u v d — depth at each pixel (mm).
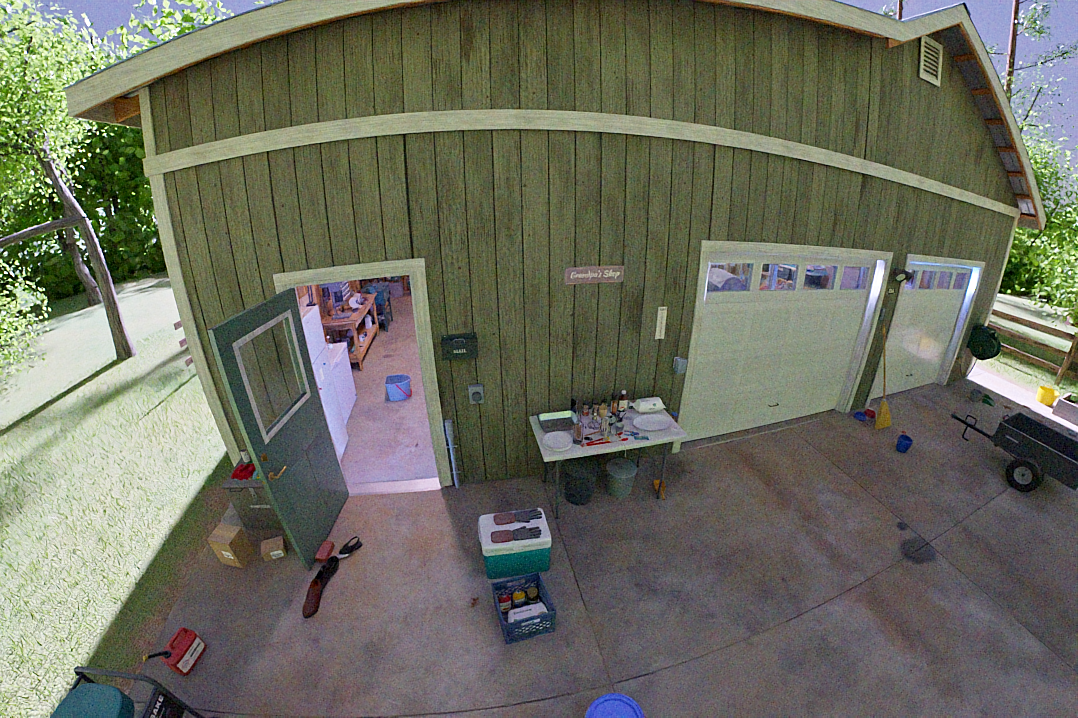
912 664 1572
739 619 2189
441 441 3425
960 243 3802
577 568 2748
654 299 3276
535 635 2216
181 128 2062
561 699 1825
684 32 2421
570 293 3126
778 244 3260
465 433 3459
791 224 3226
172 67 1637
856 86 2757
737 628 2129
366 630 2214
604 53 2427
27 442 3606
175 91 1946
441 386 3241
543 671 1998
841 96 2783
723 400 4052
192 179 2225
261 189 2381
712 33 2444
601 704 1614
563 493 3544
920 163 3205
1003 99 2653
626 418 3362
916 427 3969
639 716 1521
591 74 2480
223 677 1719
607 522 3179
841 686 1597
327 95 2230
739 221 3128
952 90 2891
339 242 2651
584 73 2471
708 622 2209
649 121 2644
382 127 2365
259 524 2929
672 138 2769
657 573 2647
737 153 2881
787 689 1674
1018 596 1694
